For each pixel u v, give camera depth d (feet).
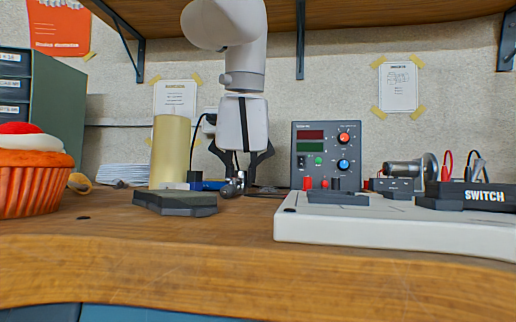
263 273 0.449
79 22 3.093
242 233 0.563
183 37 2.898
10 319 0.618
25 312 0.615
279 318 0.439
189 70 2.856
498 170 2.342
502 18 2.446
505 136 2.357
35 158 0.690
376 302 0.420
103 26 3.062
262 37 1.531
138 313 0.585
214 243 0.478
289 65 2.696
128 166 2.201
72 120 2.517
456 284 0.406
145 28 2.724
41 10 3.166
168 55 2.907
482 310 0.400
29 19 3.177
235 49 1.505
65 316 0.602
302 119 2.631
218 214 0.816
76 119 2.561
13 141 0.685
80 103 2.604
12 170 0.671
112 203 1.028
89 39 3.058
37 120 2.202
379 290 0.420
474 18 2.475
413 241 0.464
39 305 0.613
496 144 2.360
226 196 1.306
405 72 2.508
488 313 0.399
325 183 1.652
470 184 0.642
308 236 0.491
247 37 1.262
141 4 2.334
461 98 2.430
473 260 0.431
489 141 2.369
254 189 2.253
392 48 2.558
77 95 2.568
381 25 2.553
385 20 2.470
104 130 2.950
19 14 3.210
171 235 0.531
